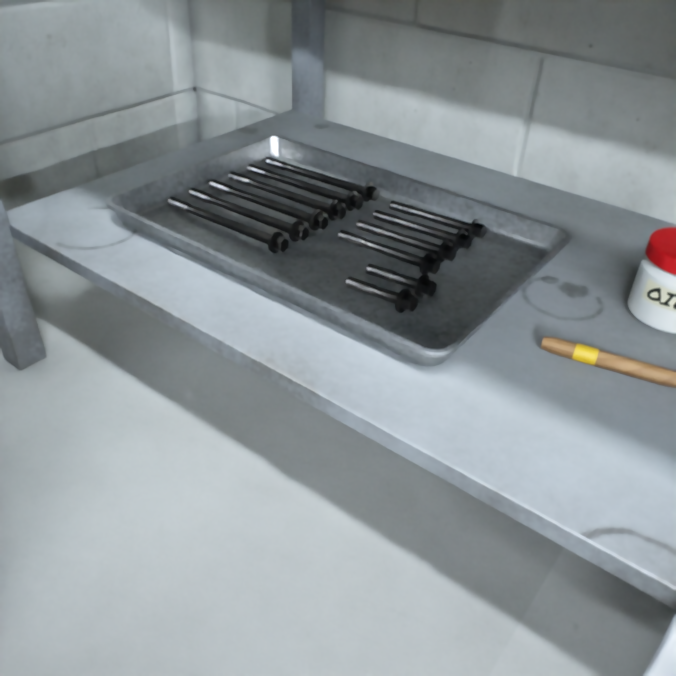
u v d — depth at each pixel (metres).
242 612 0.624
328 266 0.743
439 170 0.977
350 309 0.676
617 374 0.611
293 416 0.838
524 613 0.634
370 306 0.682
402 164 0.990
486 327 0.662
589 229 0.843
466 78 1.031
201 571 0.657
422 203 0.869
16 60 1.090
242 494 0.736
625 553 0.455
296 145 0.964
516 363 0.618
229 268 0.707
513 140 1.030
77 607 0.621
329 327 0.652
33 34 1.095
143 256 0.747
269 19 1.207
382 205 0.873
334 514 0.719
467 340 0.644
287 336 0.638
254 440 0.802
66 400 0.845
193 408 0.842
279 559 0.671
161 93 1.343
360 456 0.788
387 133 1.166
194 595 0.636
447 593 0.648
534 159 1.024
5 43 1.066
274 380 0.605
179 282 0.707
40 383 0.869
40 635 0.599
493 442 0.535
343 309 0.676
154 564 0.661
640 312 0.673
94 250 0.753
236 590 0.642
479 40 0.995
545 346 0.627
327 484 0.752
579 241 0.816
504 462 0.518
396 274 0.703
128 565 0.659
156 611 0.621
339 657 0.593
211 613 0.622
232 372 0.902
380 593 0.645
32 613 0.615
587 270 0.760
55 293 1.038
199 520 0.705
